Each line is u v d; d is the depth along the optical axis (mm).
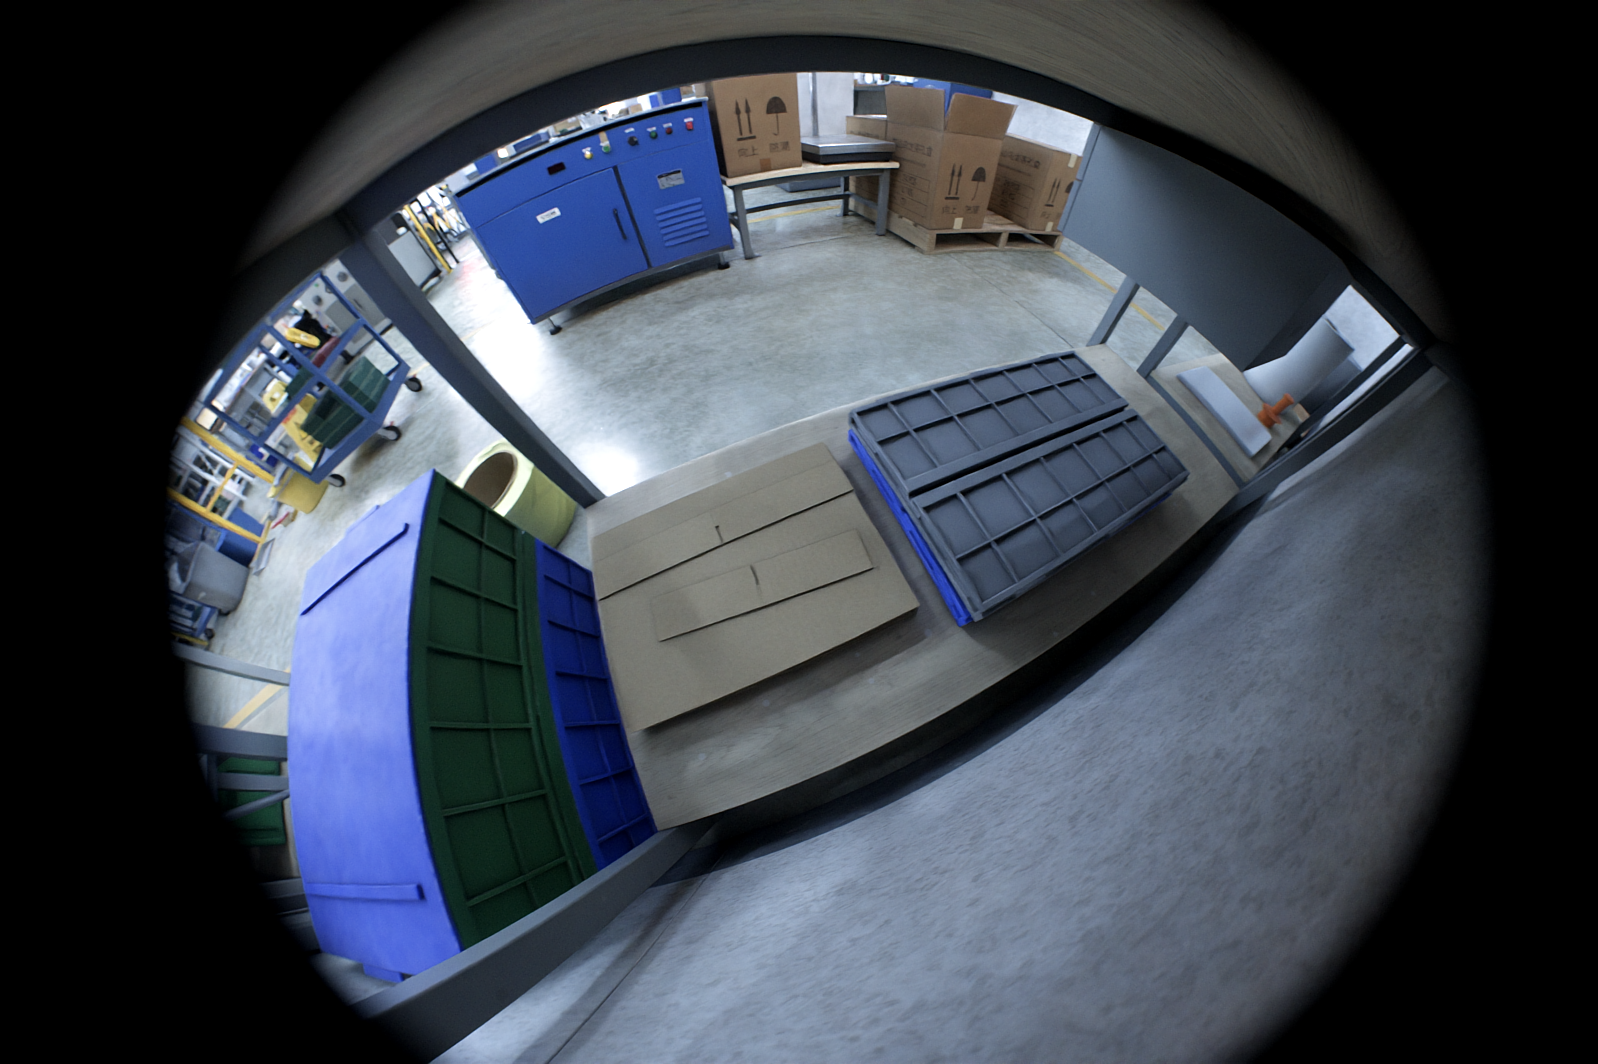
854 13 104
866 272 1320
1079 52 98
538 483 684
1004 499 499
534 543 523
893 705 473
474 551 377
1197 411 747
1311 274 169
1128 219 364
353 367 794
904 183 1246
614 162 769
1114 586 536
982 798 319
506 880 205
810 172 1113
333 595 242
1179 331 673
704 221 1118
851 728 461
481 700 302
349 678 201
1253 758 124
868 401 713
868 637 514
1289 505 456
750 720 466
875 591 497
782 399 966
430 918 118
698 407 964
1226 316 311
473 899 157
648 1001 133
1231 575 428
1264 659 193
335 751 164
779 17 108
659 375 1040
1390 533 129
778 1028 104
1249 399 807
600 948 211
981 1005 87
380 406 919
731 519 545
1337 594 160
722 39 145
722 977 159
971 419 566
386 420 1145
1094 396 605
